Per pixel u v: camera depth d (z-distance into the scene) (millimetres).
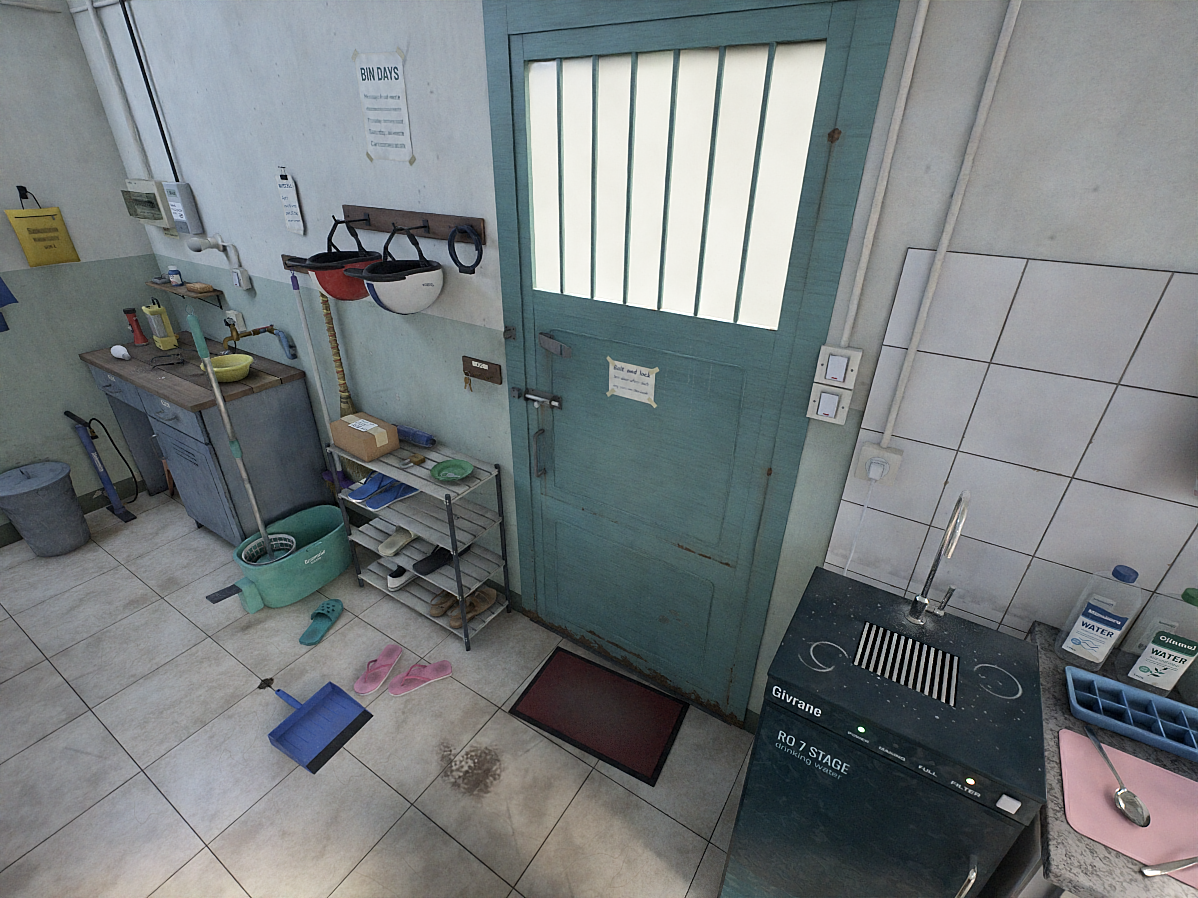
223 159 2278
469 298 1839
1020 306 1058
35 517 2575
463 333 1920
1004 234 1036
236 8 1893
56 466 2677
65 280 2686
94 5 2314
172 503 3104
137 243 2879
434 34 1520
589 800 1729
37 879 1526
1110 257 971
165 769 1797
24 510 2542
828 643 1098
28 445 2735
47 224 2540
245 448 2466
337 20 1680
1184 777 954
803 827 1156
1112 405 1042
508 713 1990
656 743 1886
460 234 1730
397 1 1542
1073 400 1071
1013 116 967
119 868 1552
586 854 1597
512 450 2017
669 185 1342
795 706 1036
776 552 1579
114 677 2100
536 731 1930
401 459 2118
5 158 2419
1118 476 1080
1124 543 1118
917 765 941
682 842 1628
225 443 2388
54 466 2677
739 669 1837
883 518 1366
